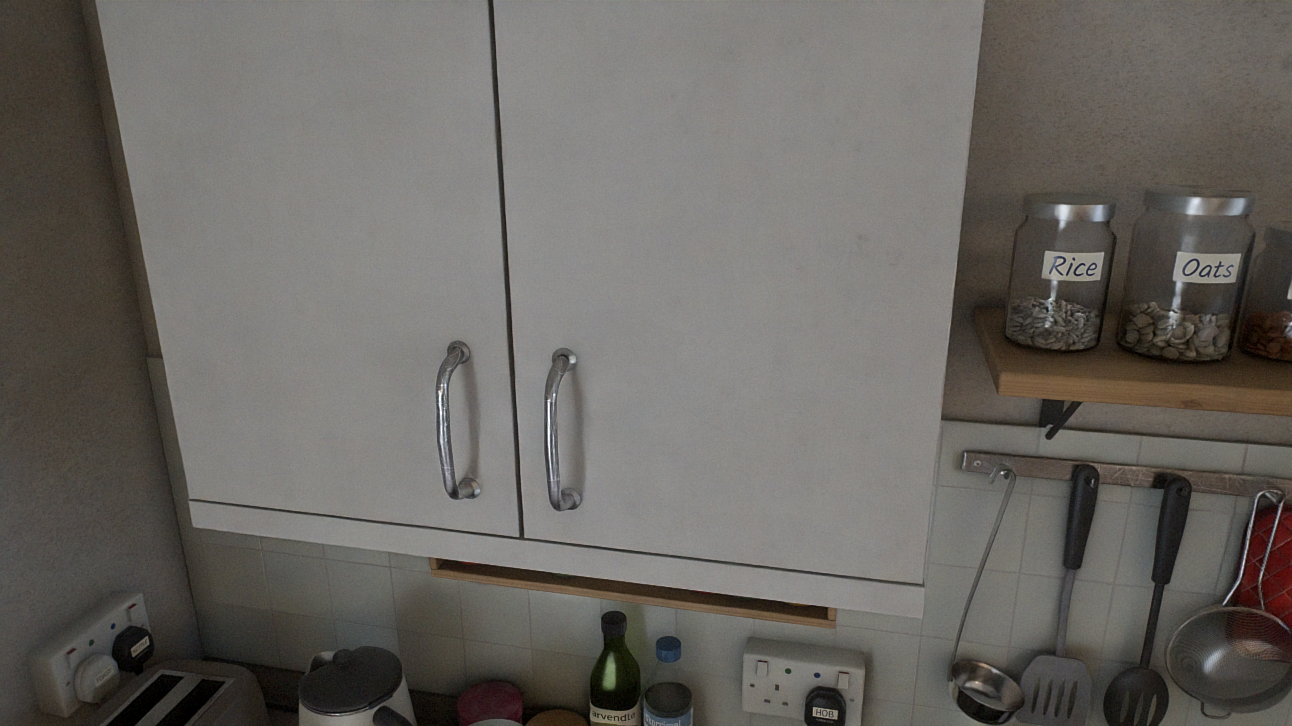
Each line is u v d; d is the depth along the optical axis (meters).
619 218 0.705
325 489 0.855
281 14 0.716
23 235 1.043
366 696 1.044
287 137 0.749
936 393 0.691
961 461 1.014
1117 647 1.042
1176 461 0.960
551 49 0.676
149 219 0.805
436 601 1.250
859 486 0.730
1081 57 0.870
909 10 0.612
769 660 1.111
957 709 1.115
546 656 1.236
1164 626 1.021
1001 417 0.997
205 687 1.125
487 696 1.217
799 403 0.719
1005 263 0.945
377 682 1.065
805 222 0.673
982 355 0.981
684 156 0.678
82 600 1.161
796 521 0.753
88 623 1.144
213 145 0.767
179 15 0.737
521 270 0.738
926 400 0.695
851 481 0.730
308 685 1.062
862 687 1.093
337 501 0.857
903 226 0.658
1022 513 1.017
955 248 0.654
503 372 0.772
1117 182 0.897
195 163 0.777
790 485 0.744
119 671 1.179
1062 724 1.060
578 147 0.695
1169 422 0.958
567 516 0.803
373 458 0.831
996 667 1.085
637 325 0.730
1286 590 0.961
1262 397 0.722
